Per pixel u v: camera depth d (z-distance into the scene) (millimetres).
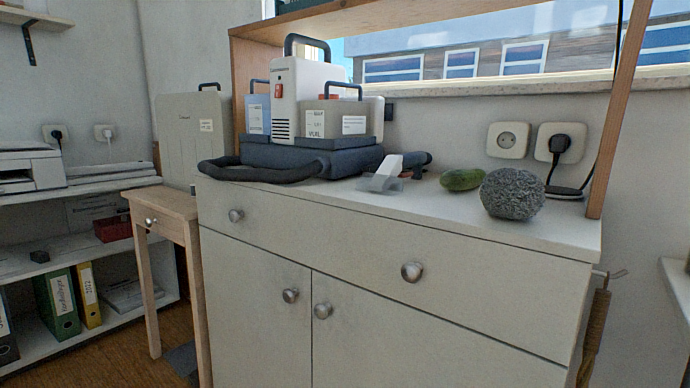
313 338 736
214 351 1056
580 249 392
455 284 503
